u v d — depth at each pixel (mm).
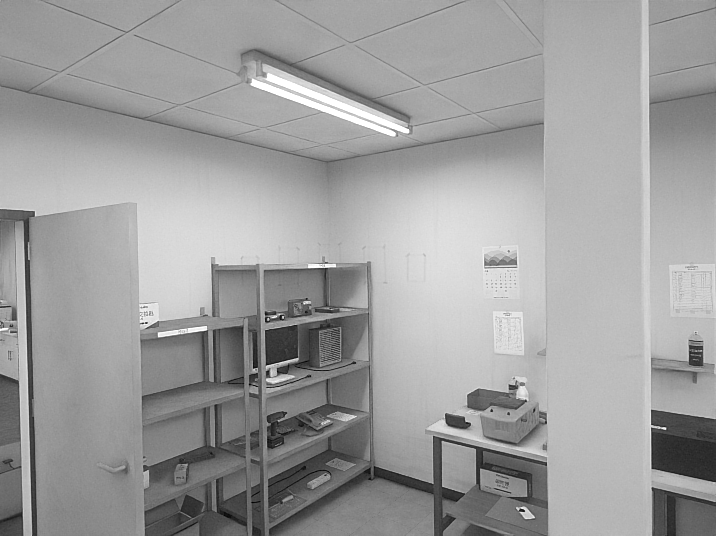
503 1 1631
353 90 2470
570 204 752
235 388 3029
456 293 3543
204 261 3253
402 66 2173
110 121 2755
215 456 3055
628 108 701
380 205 3937
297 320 3265
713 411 2630
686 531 2717
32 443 2432
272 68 2060
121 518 1963
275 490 3506
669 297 2741
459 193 3510
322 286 4215
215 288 3277
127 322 1903
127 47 1937
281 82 2070
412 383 3790
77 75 2216
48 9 1640
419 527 3241
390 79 2327
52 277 2278
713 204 2609
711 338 2628
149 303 2650
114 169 2772
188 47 1946
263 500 3021
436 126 3166
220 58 2056
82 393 2132
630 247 703
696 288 2663
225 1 1607
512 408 2765
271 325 3076
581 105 739
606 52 717
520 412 2703
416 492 3728
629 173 702
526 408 2773
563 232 759
